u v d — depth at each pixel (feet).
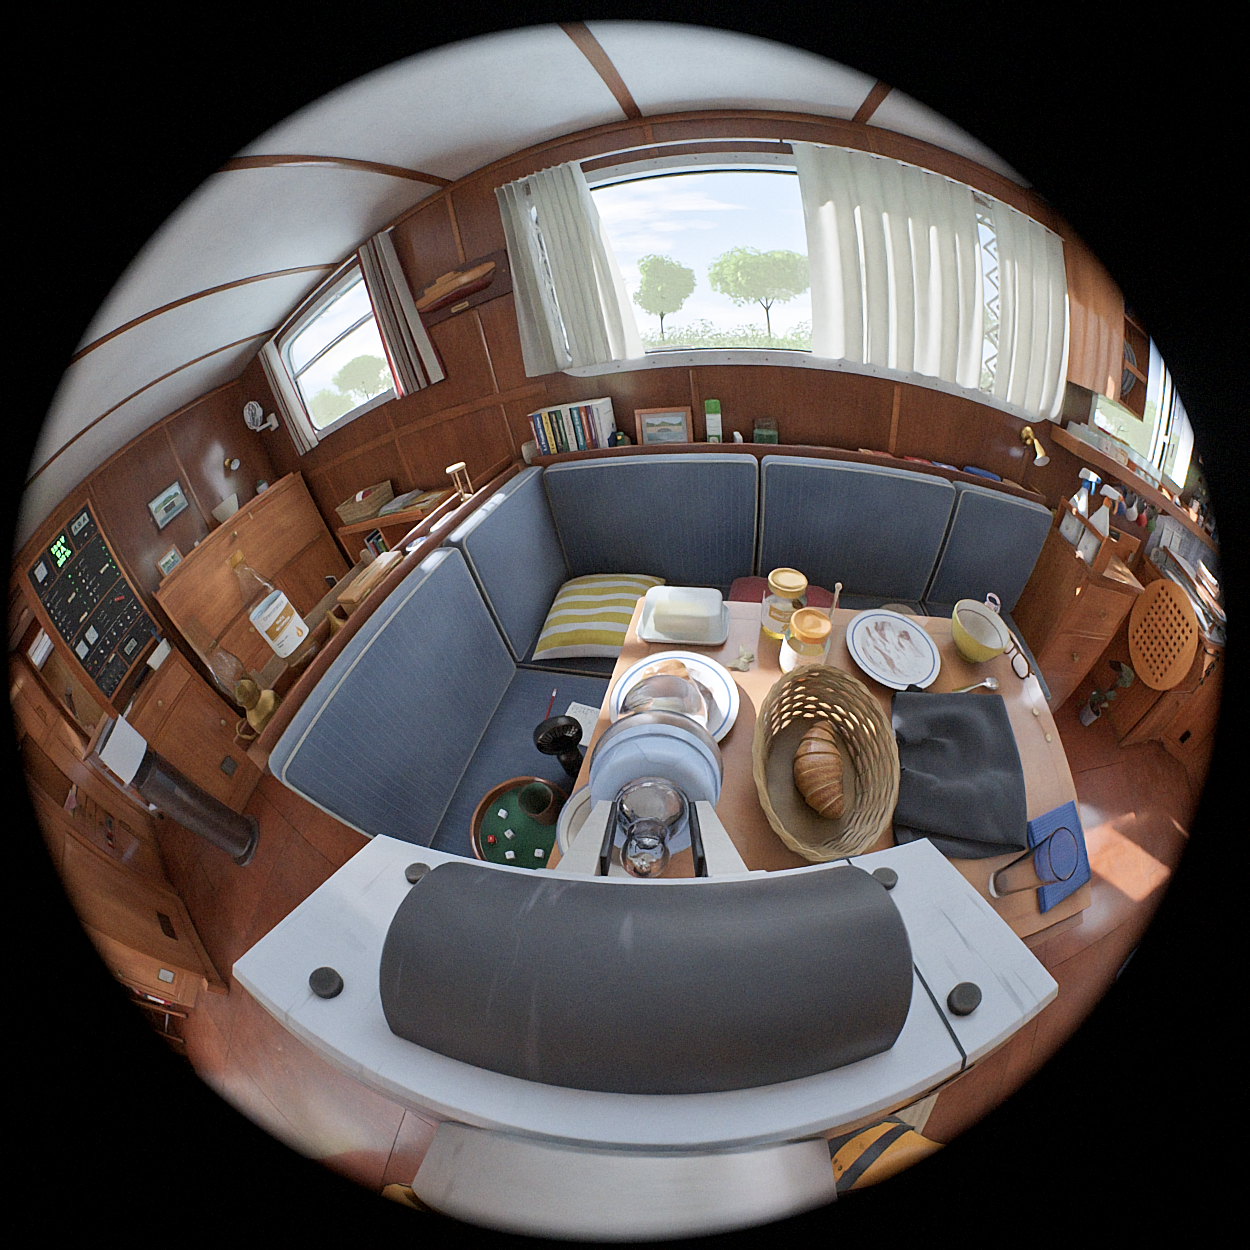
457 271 2.412
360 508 4.343
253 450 4.403
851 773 1.340
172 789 2.158
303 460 4.781
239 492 4.350
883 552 2.947
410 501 4.542
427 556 2.506
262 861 3.196
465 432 3.988
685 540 3.572
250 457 4.384
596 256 2.192
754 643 2.019
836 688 1.477
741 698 1.775
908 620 1.824
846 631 1.868
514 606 3.322
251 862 3.143
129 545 2.113
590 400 3.355
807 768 1.273
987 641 1.520
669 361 2.930
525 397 3.515
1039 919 0.454
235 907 2.461
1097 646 1.741
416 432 4.091
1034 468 2.001
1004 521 2.124
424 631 2.254
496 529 2.949
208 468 3.491
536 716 3.047
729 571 3.679
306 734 1.403
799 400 2.840
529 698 3.204
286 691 1.703
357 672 1.745
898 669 1.651
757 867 1.176
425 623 2.259
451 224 1.969
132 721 1.944
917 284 1.460
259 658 4.455
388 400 3.755
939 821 0.992
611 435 3.453
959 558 2.617
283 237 0.978
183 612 2.926
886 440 2.759
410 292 2.559
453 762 2.560
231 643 3.880
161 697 2.577
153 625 2.733
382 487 4.494
